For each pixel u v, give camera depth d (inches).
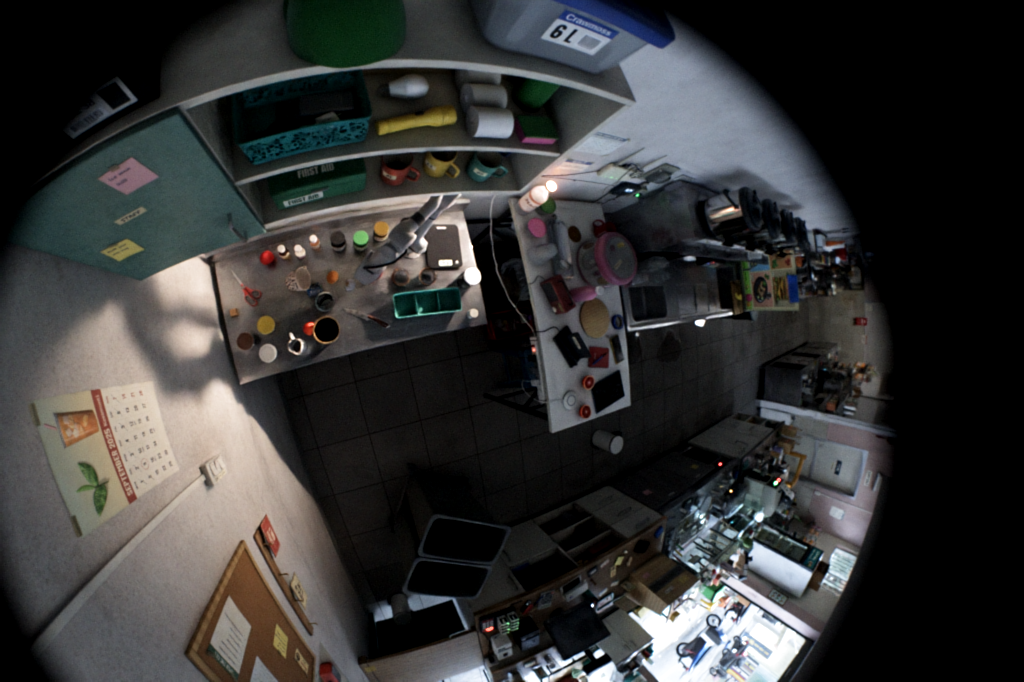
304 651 40.85
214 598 25.35
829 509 114.87
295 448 80.79
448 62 10.34
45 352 11.81
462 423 96.44
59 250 11.18
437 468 97.51
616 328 59.56
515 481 105.44
